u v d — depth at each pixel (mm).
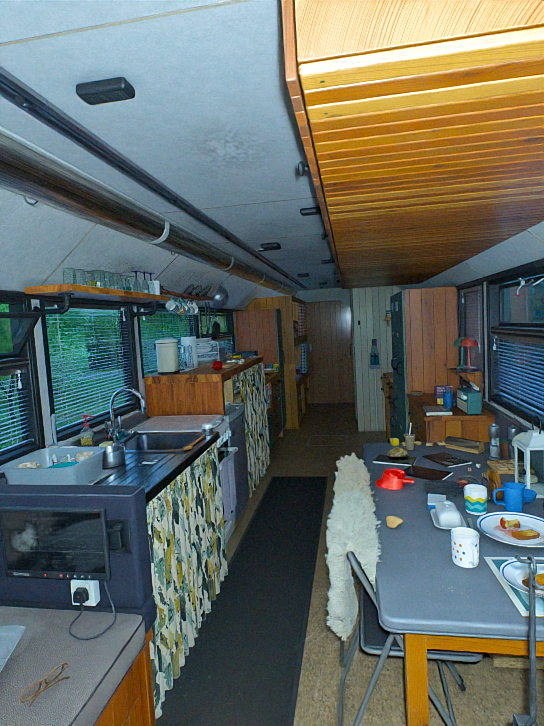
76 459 1985
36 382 2202
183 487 2158
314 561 2891
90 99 1061
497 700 1786
